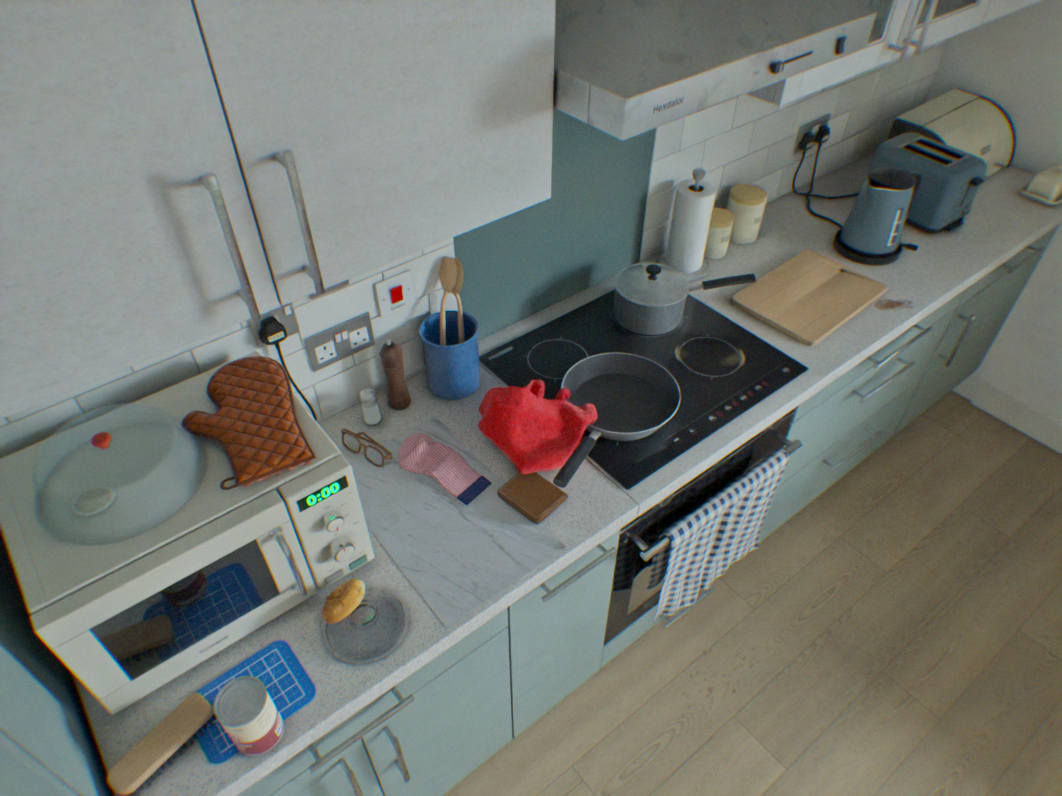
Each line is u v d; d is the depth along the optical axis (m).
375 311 1.553
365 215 1.024
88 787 1.017
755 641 2.217
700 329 1.835
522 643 1.563
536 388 1.582
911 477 2.673
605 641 1.903
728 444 1.565
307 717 1.152
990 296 2.381
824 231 2.172
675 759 1.974
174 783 1.084
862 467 2.709
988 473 2.684
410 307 1.609
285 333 1.404
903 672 2.143
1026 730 2.022
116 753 1.116
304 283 1.023
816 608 2.295
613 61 1.036
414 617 1.276
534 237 1.735
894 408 2.408
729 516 1.731
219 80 0.809
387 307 1.558
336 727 1.261
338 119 0.921
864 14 1.254
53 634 0.982
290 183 0.885
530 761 1.974
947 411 2.915
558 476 1.388
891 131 2.326
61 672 1.203
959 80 2.483
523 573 1.336
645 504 1.465
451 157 1.060
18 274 0.791
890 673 2.142
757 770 1.952
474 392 1.685
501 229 1.654
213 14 0.770
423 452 1.524
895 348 2.053
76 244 0.811
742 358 1.752
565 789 1.923
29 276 0.799
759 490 1.785
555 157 1.635
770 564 2.412
